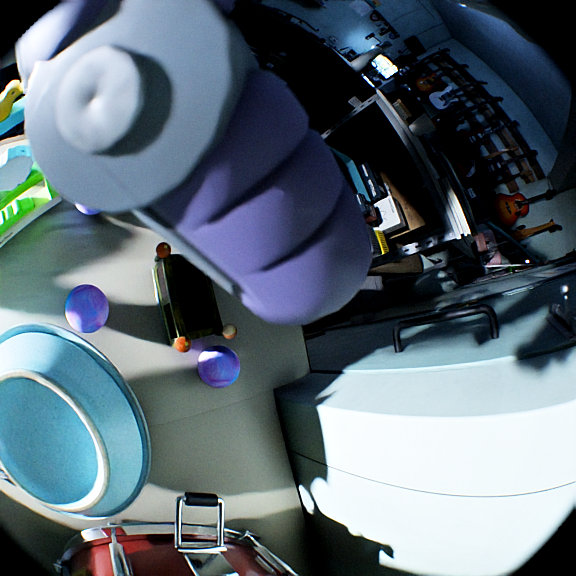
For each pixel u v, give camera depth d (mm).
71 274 135
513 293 389
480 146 1497
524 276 696
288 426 219
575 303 104
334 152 1091
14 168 58
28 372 58
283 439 219
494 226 1332
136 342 161
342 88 729
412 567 73
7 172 53
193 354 188
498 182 1528
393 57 1907
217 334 187
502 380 99
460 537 56
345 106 850
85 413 74
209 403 185
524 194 1344
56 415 67
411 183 1210
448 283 1775
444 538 67
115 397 102
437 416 103
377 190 1158
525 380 79
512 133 1170
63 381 78
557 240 1068
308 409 192
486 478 63
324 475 179
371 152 1438
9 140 73
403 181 1185
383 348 338
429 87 1672
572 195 698
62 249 132
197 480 155
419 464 105
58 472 54
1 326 83
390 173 1238
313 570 174
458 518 67
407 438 116
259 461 196
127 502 83
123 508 78
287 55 1783
